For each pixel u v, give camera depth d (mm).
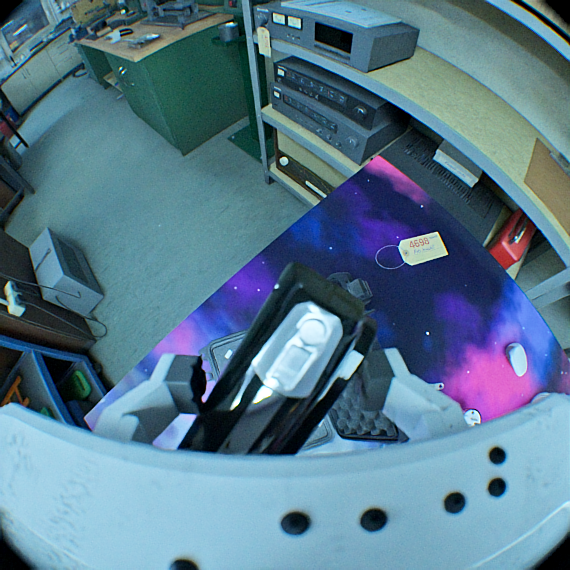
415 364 465
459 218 709
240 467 51
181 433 436
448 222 558
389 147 797
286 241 550
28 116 2256
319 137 950
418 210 568
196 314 508
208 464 51
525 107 517
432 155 839
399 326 489
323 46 554
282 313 85
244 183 1505
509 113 540
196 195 1492
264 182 1503
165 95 1154
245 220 1426
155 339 1238
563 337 894
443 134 517
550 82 358
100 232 1448
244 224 1418
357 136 800
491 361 455
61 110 2082
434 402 71
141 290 1320
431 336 480
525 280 994
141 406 76
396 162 776
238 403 82
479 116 516
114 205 1507
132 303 1299
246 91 1253
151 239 1413
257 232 1401
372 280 519
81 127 1865
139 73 1005
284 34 594
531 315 479
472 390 440
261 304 511
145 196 1512
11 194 1495
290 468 51
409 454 51
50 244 1029
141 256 1382
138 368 475
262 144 1212
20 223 1544
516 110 554
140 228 1439
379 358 94
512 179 446
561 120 418
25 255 990
